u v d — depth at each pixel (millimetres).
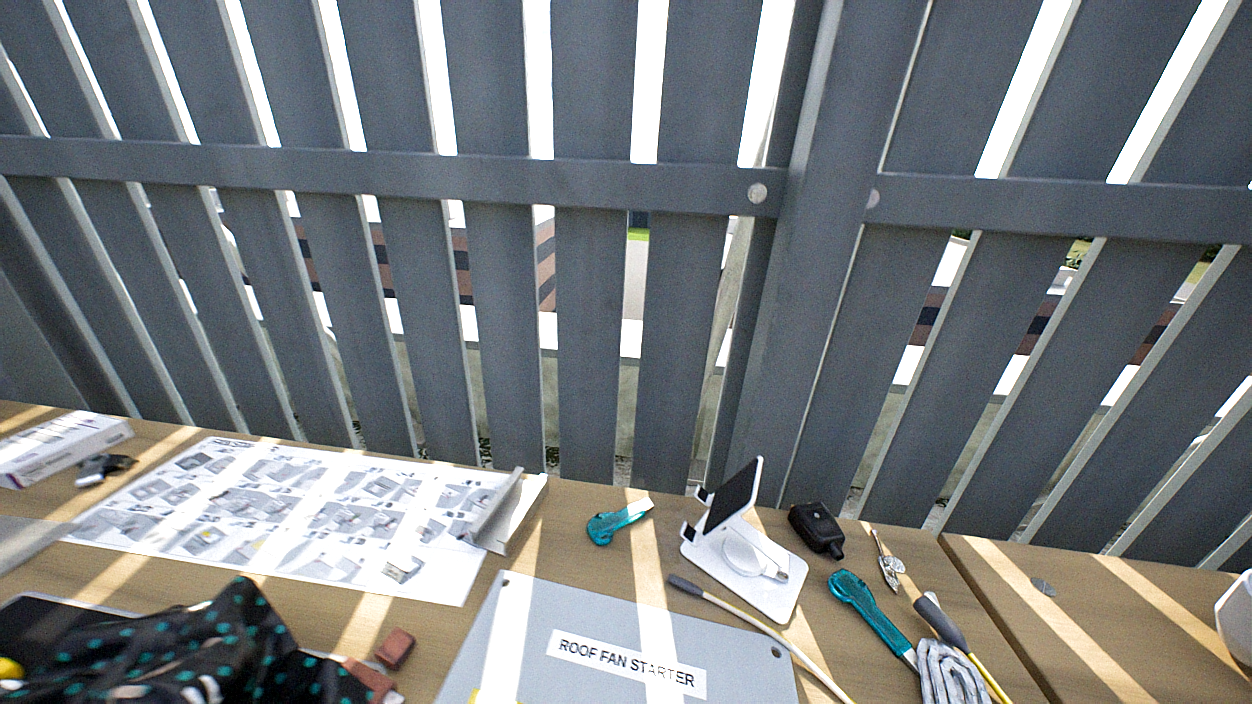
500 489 414
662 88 406
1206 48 342
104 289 629
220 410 708
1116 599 353
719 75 393
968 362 475
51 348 706
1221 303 411
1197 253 396
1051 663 305
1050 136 375
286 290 578
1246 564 533
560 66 410
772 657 297
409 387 1669
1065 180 364
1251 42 330
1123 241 401
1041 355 462
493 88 428
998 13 345
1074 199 368
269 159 467
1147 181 378
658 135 424
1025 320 446
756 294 479
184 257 581
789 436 450
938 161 396
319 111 465
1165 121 366
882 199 391
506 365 576
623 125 424
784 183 398
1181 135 361
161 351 668
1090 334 442
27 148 509
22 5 465
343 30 426
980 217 385
